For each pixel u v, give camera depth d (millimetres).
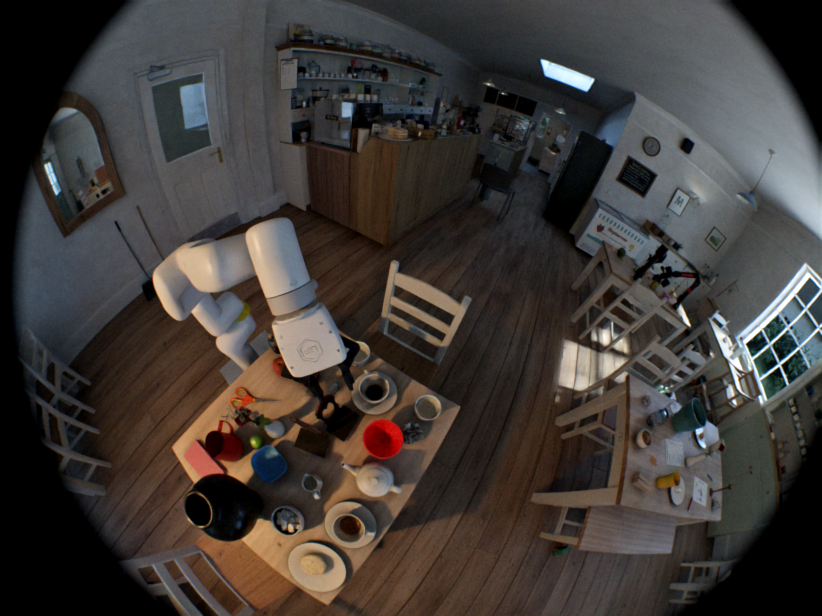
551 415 1458
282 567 256
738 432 785
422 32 2584
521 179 5743
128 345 950
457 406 734
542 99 4990
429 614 443
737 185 1452
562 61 2193
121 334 964
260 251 257
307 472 490
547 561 684
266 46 1246
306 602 375
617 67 1465
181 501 508
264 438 519
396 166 1831
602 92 2712
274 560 264
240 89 1371
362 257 2285
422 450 612
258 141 1900
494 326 1980
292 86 1616
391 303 1092
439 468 1130
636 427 711
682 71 701
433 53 3334
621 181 2830
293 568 262
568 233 3815
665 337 1660
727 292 1891
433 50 3271
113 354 819
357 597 479
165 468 589
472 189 4220
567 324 2161
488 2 1189
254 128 1761
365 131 1802
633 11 465
